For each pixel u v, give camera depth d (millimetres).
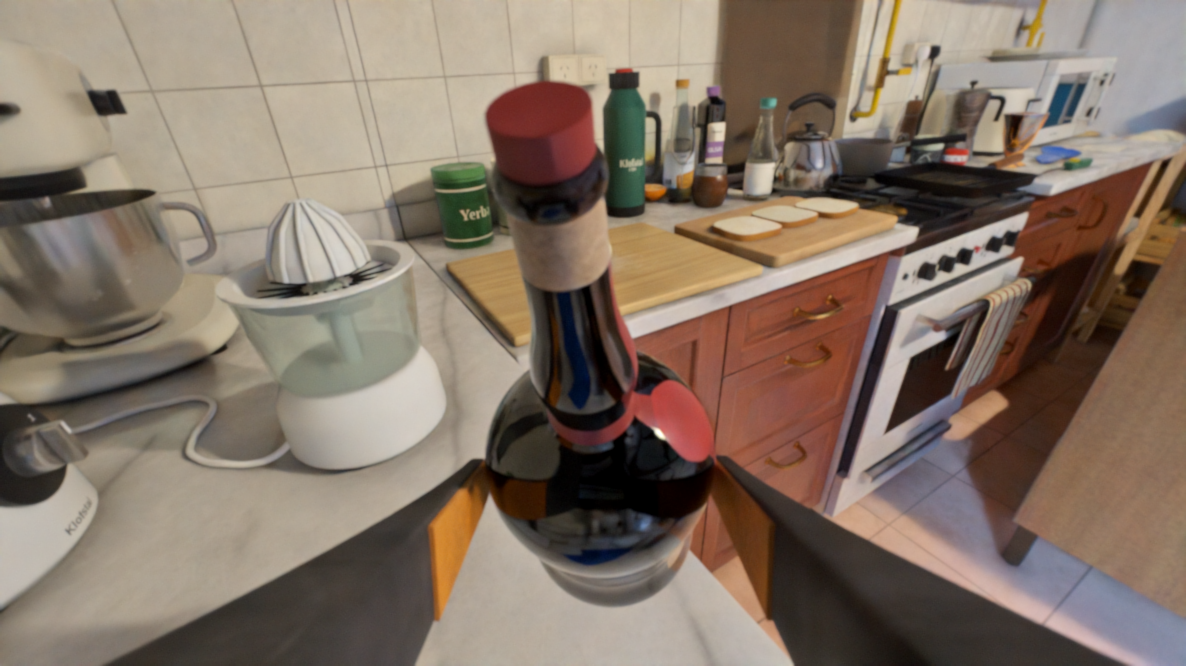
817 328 957
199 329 597
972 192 1074
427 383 430
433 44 914
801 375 1005
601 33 1067
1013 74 1539
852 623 62
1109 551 1057
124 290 524
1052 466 1101
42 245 463
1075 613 1146
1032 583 1216
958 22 1689
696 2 1153
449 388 515
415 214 1012
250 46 784
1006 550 1252
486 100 1002
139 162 773
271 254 358
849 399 1183
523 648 276
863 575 68
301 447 397
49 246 466
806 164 1194
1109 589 1193
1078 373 1991
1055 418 1755
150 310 568
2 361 548
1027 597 1185
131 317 550
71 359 539
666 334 739
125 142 756
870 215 933
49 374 515
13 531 308
